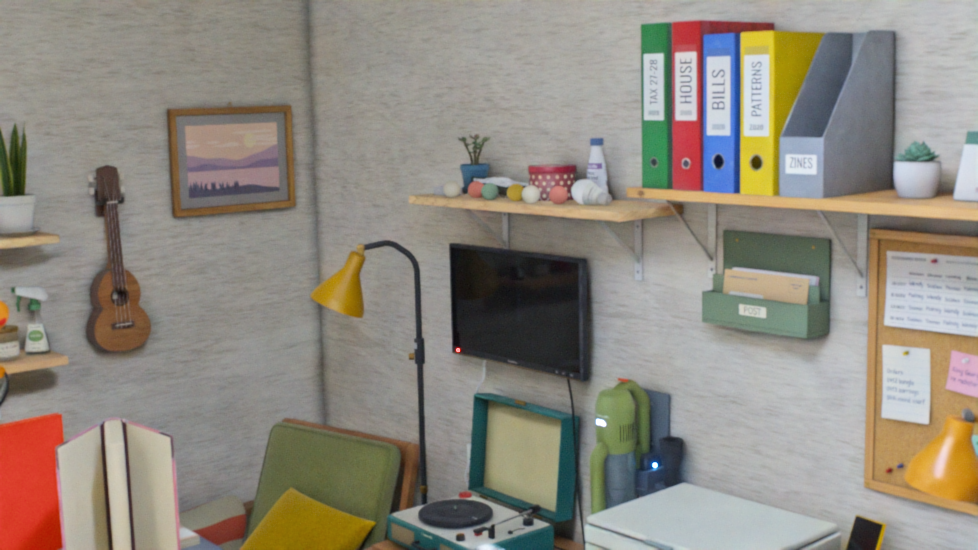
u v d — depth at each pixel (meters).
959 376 2.396
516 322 3.231
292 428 3.832
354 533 3.481
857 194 2.376
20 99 3.413
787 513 2.670
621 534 2.626
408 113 3.645
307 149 4.032
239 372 3.946
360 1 3.763
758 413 2.797
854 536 2.557
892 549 2.570
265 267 3.972
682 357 2.950
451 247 3.399
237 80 3.843
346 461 3.652
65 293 3.550
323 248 4.068
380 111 3.748
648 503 2.759
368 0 3.732
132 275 3.593
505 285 3.247
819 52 2.417
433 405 3.712
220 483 3.939
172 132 3.695
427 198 3.264
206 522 3.687
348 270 3.384
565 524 3.327
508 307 3.248
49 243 3.303
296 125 3.996
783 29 2.632
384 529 3.580
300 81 3.990
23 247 3.458
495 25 3.317
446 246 3.580
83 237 3.570
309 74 4.009
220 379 3.904
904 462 2.512
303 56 3.988
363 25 3.765
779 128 2.382
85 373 3.612
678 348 2.956
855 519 2.567
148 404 3.752
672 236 2.931
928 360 2.445
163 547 2.593
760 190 2.406
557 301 3.105
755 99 2.391
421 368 3.457
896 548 2.562
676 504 2.748
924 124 2.410
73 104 3.513
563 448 3.166
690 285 2.906
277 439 3.838
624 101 2.998
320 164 4.026
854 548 2.549
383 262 3.823
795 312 2.591
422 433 3.482
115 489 2.485
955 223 2.384
